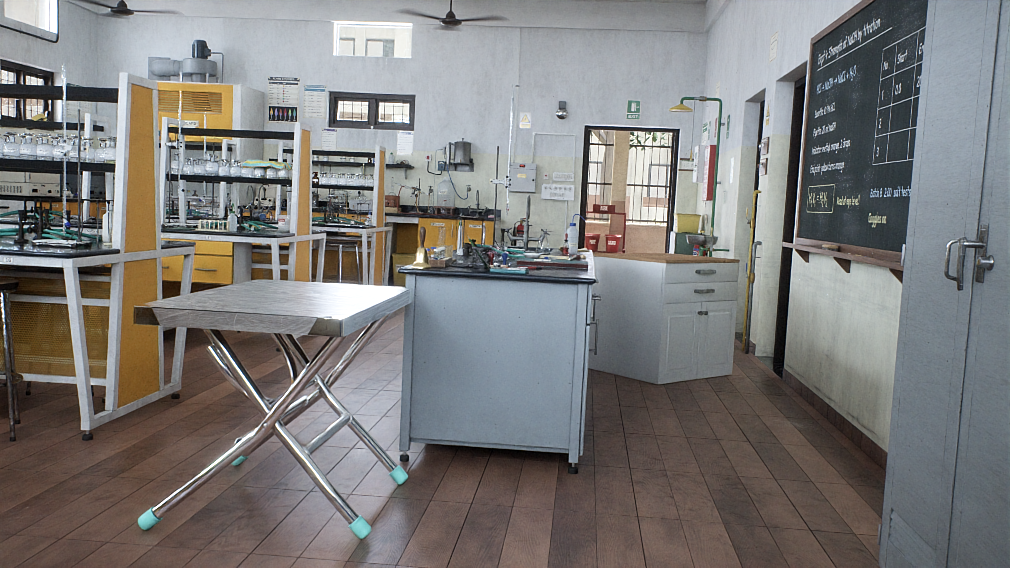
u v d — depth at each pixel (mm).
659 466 3879
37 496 3167
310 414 4501
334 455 3815
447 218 10926
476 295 3694
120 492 3243
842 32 5015
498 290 3683
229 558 2706
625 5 11156
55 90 4068
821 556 2945
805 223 5601
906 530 2427
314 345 6546
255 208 11140
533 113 11431
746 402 5277
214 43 11738
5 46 10068
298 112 11713
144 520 2875
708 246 10013
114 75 11901
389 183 11683
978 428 2021
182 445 3863
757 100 8059
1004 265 1940
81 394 3830
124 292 4107
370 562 2722
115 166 4045
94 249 3907
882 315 4122
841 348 4734
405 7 11412
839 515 3362
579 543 2952
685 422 4706
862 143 4527
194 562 2667
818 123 5423
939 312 2273
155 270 4391
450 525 3060
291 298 3051
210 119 11013
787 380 5892
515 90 11427
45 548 2729
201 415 4385
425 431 3764
